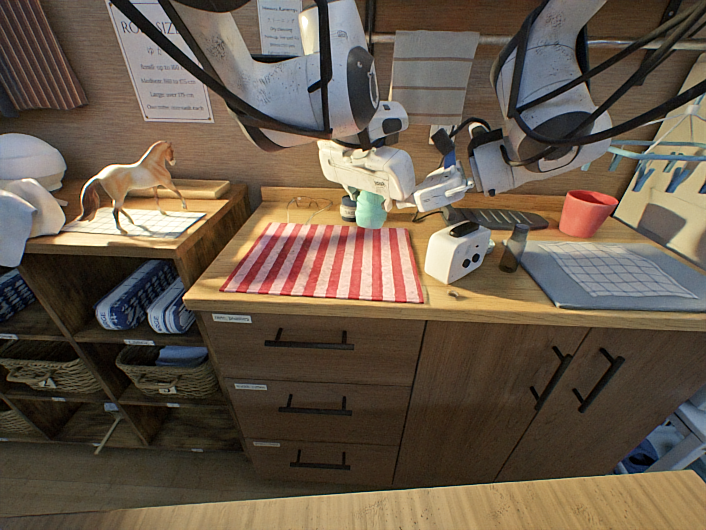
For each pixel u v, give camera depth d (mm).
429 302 525
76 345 758
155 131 851
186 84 782
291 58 372
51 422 1045
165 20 711
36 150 745
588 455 799
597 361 598
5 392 904
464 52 523
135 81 783
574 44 380
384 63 741
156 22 713
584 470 845
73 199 778
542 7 352
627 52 268
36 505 953
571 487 382
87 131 859
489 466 854
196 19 238
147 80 781
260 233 741
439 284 571
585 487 382
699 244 676
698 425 653
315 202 924
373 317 530
